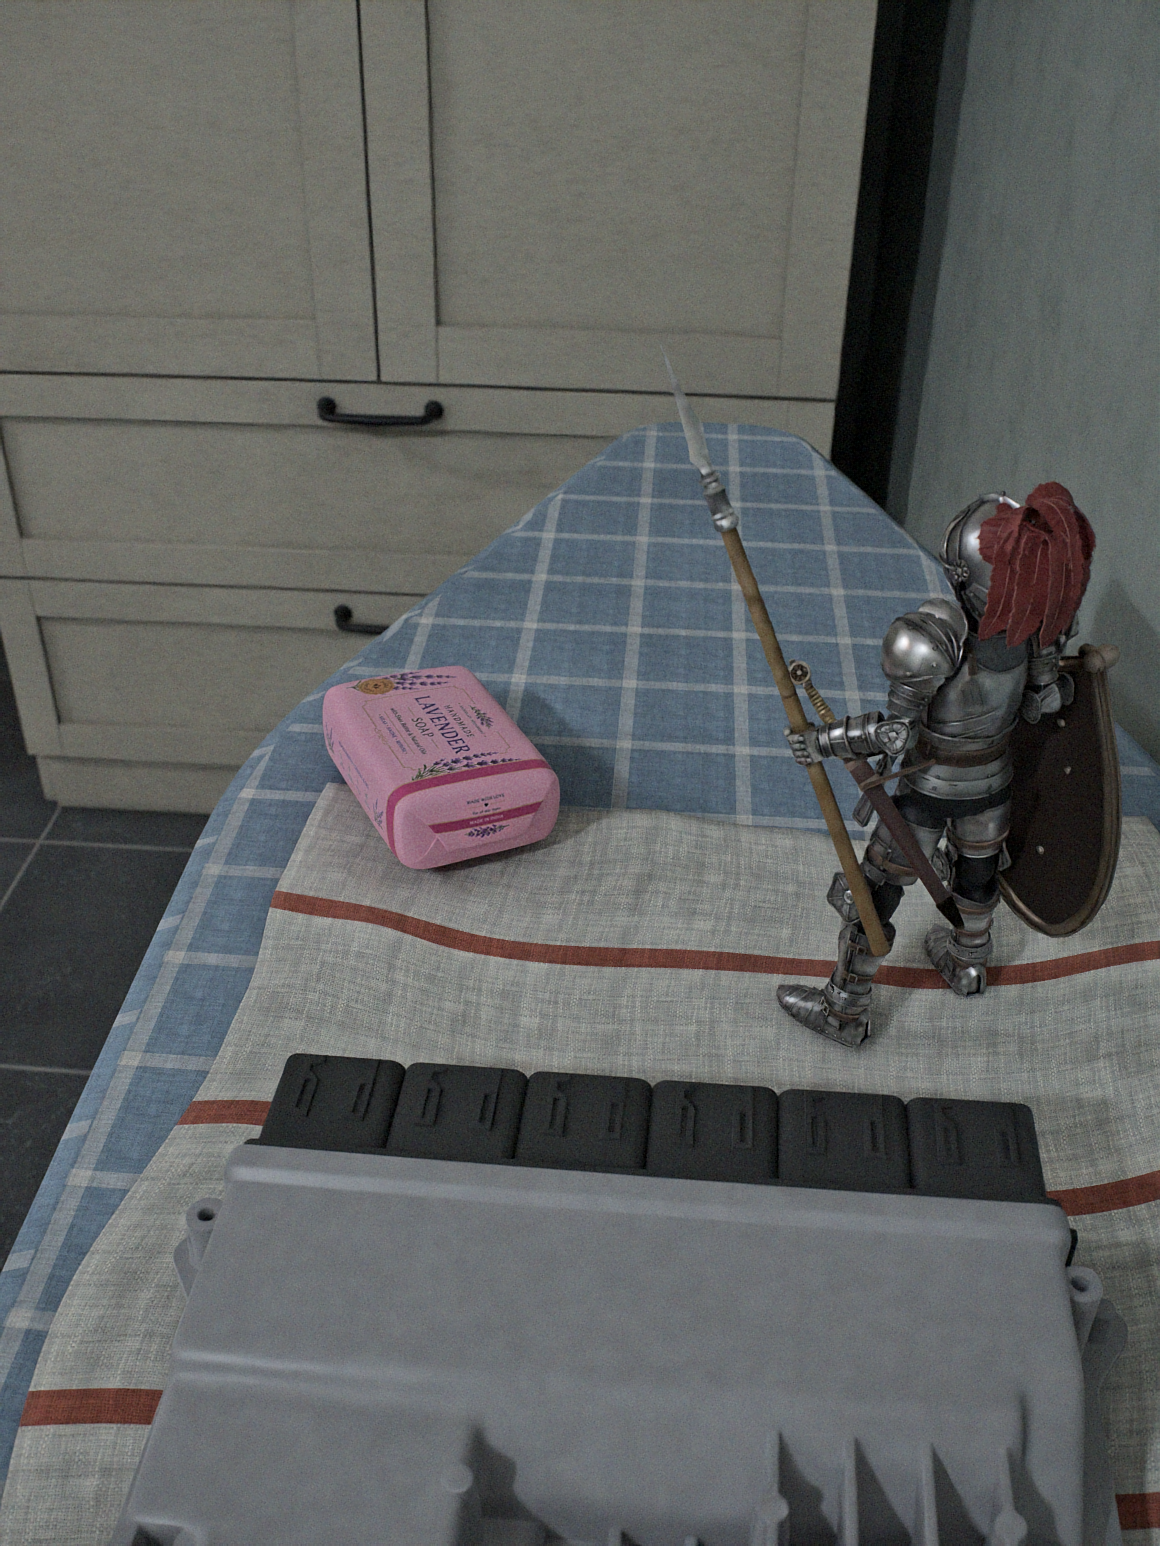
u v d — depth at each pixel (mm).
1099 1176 408
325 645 1865
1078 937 489
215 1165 406
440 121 1510
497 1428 306
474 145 1521
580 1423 305
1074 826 428
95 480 1761
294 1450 299
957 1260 328
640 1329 315
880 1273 326
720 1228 337
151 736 1951
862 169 2044
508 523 1755
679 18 1440
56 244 1607
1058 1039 451
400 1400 308
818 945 485
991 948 458
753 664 633
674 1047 447
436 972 471
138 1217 391
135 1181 403
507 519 1753
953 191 1516
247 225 1582
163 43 1485
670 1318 318
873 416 2069
